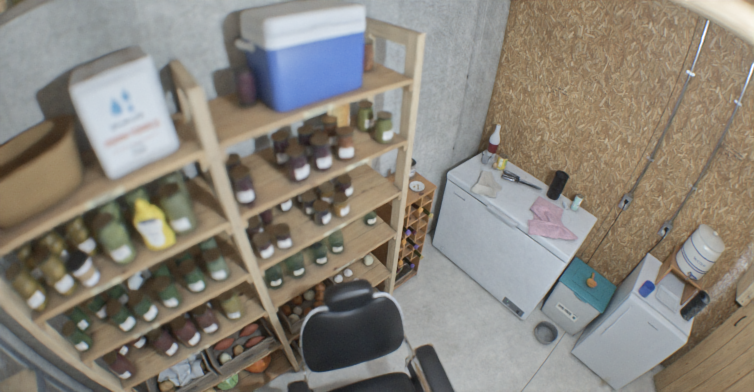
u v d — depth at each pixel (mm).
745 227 1174
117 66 652
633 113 1631
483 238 2339
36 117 717
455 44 1859
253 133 938
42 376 650
